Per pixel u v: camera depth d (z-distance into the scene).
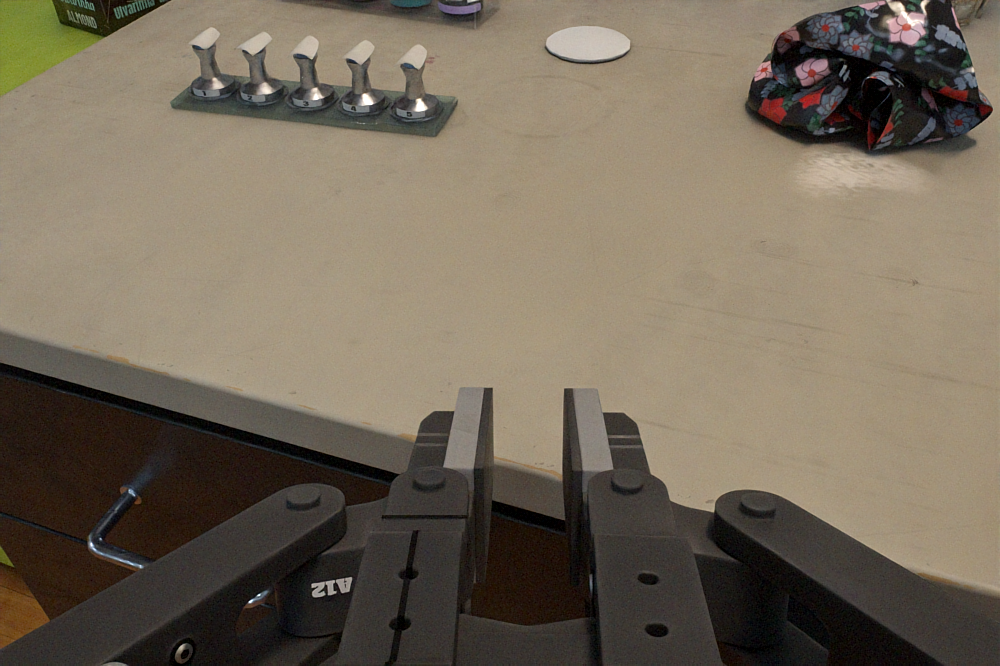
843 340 0.339
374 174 0.448
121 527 0.470
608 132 0.477
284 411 0.323
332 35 0.597
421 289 0.371
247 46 0.488
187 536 0.447
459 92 0.521
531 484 0.298
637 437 0.156
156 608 0.103
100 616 0.101
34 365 0.368
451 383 0.326
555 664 0.094
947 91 0.430
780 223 0.403
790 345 0.337
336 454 0.329
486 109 0.503
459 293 0.369
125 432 0.401
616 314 0.355
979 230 0.394
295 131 0.488
